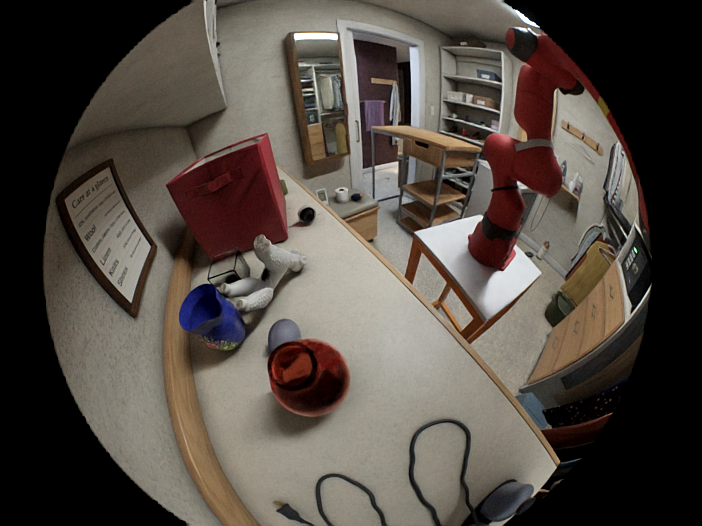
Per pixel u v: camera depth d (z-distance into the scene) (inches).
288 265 14.54
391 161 128.43
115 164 5.68
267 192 16.14
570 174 30.36
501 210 15.19
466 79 43.00
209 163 12.03
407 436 7.69
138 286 8.44
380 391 9.96
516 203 13.63
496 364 36.02
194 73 6.08
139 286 8.58
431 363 10.76
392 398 9.56
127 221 8.30
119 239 7.03
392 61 71.36
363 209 58.12
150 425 3.44
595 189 20.05
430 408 8.70
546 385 19.94
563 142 26.18
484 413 7.47
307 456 7.13
